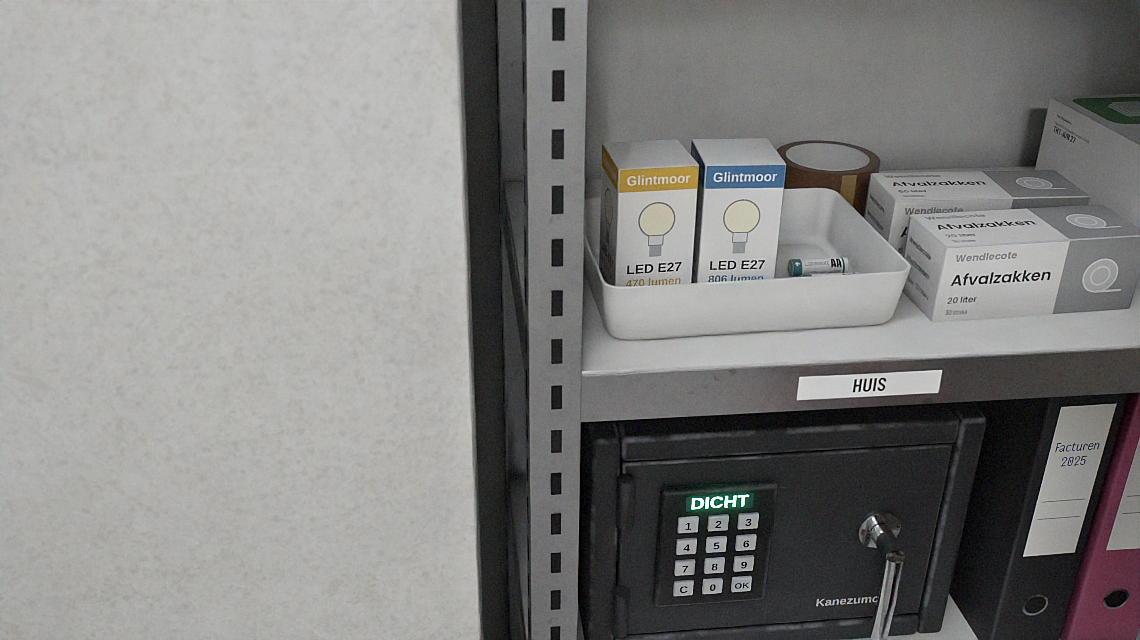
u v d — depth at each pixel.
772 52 1.106
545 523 0.841
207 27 0.549
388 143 0.587
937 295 0.850
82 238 0.592
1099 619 1.045
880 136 1.161
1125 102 1.055
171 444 0.657
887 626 0.995
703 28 1.086
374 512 0.697
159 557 0.694
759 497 0.959
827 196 0.981
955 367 0.821
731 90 1.119
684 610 1.023
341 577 0.718
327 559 0.710
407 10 0.556
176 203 0.589
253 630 0.730
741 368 0.800
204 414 0.650
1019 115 1.169
